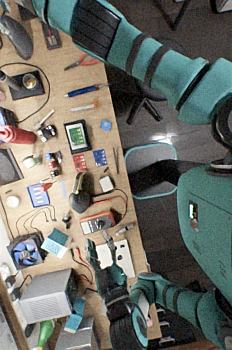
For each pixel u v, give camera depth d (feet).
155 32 4.583
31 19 2.031
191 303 1.475
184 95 0.916
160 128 5.023
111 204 2.456
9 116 2.086
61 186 2.392
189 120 0.954
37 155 2.310
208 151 5.178
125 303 1.202
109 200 2.416
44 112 2.216
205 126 5.046
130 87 4.808
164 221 5.538
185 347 3.464
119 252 2.549
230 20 4.578
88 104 2.213
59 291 2.166
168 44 2.996
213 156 5.208
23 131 1.948
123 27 0.982
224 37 4.646
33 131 2.254
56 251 2.250
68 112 2.224
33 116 2.222
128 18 4.510
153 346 3.726
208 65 0.875
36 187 2.379
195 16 4.541
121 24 0.987
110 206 2.461
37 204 2.422
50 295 2.154
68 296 2.229
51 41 2.000
